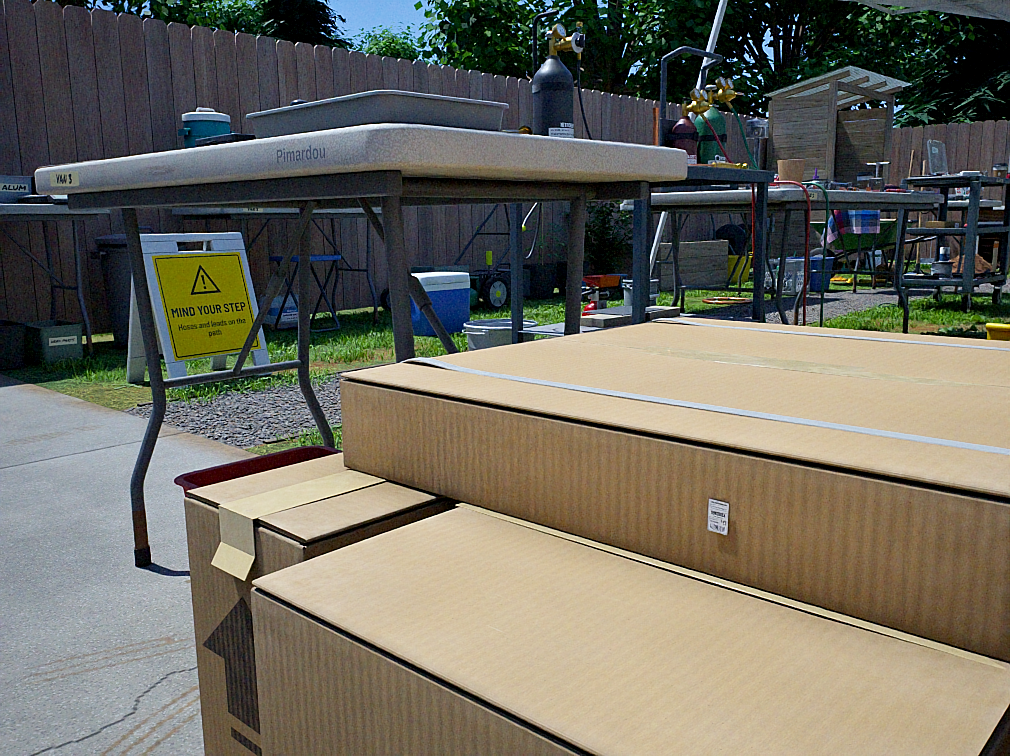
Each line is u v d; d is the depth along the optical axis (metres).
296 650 0.500
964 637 0.424
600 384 0.679
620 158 1.186
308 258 1.849
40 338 4.046
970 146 11.140
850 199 3.590
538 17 2.869
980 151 11.072
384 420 0.710
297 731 0.512
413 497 0.679
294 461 1.708
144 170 1.264
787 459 0.484
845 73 9.675
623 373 0.726
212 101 5.250
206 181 1.181
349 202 1.818
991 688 0.392
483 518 0.626
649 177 1.248
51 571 1.638
